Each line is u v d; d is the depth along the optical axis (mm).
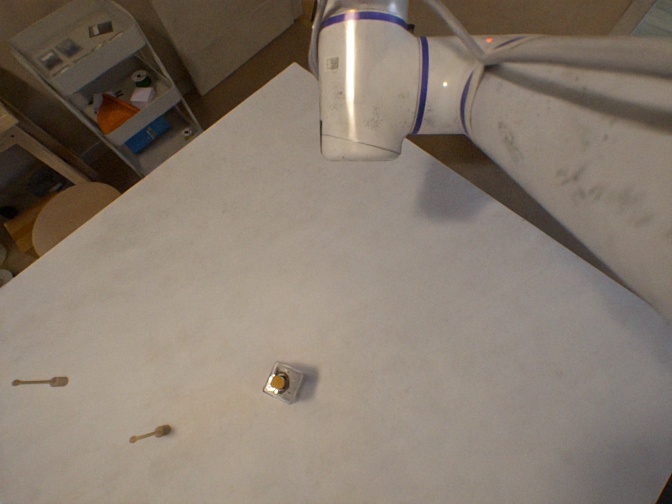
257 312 730
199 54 1950
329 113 356
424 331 700
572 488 591
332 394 663
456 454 617
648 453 605
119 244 804
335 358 688
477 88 269
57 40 1386
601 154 131
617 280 1609
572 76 167
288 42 2300
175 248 794
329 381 672
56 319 743
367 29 318
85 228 824
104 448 646
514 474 602
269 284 752
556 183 161
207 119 2082
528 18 1333
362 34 319
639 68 93
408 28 505
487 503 589
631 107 126
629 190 117
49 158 1234
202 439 644
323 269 759
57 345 722
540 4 1271
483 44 316
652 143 112
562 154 155
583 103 150
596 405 637
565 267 737
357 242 780
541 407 639
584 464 603
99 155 2000
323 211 813
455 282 735
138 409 669
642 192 112
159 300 749
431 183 829
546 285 724
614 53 102
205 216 822
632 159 117
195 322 728
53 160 1249
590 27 1216
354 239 783
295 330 712
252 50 2220
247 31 2104
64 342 724
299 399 663
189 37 1844
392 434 634
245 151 888
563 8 1231
